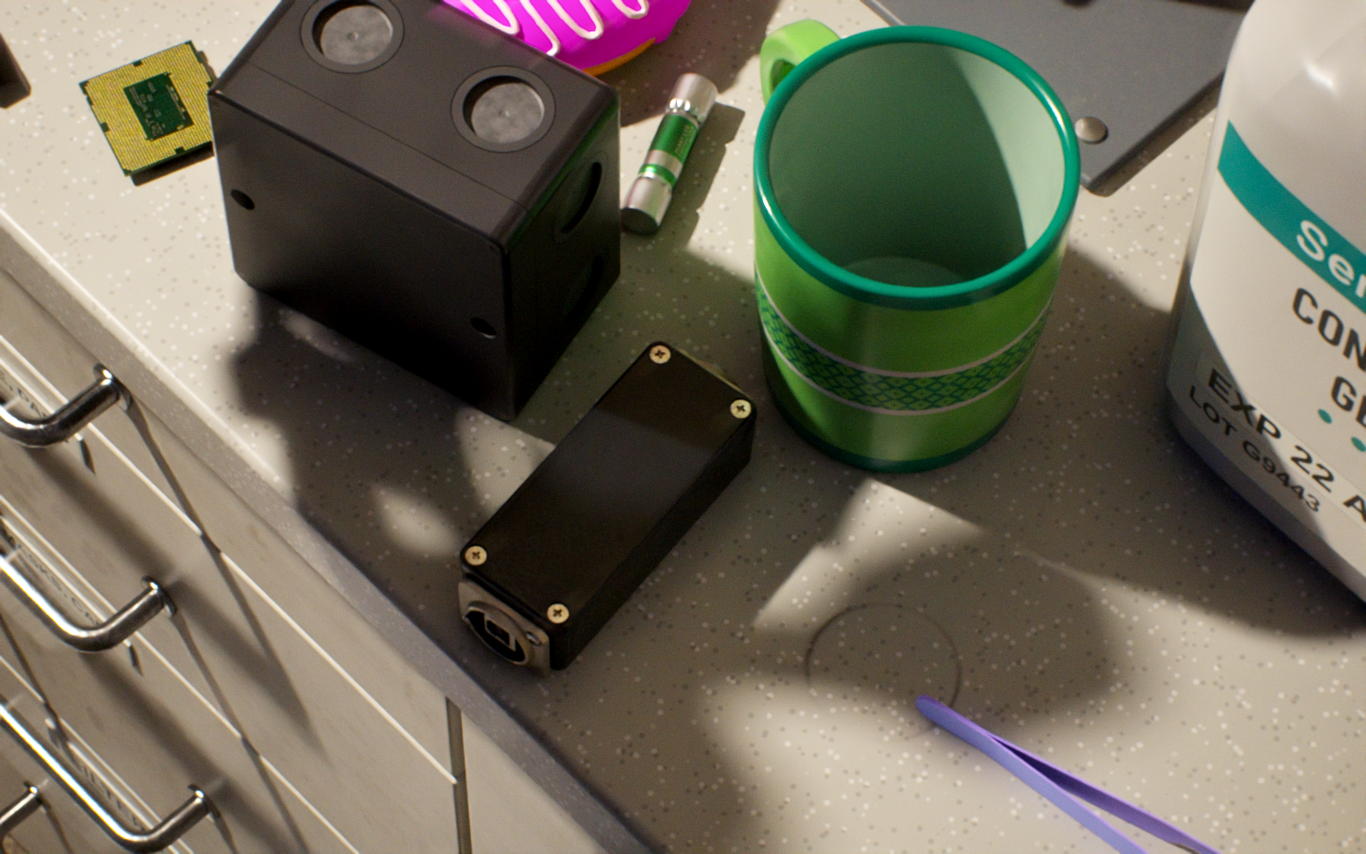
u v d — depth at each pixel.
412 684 1.290
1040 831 1.123
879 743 1.135
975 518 1.171
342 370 1.193
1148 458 1.182
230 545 1.350
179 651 1.496
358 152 1.111
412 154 1.111
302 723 1.426
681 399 1.154
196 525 1.366
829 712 1.140
